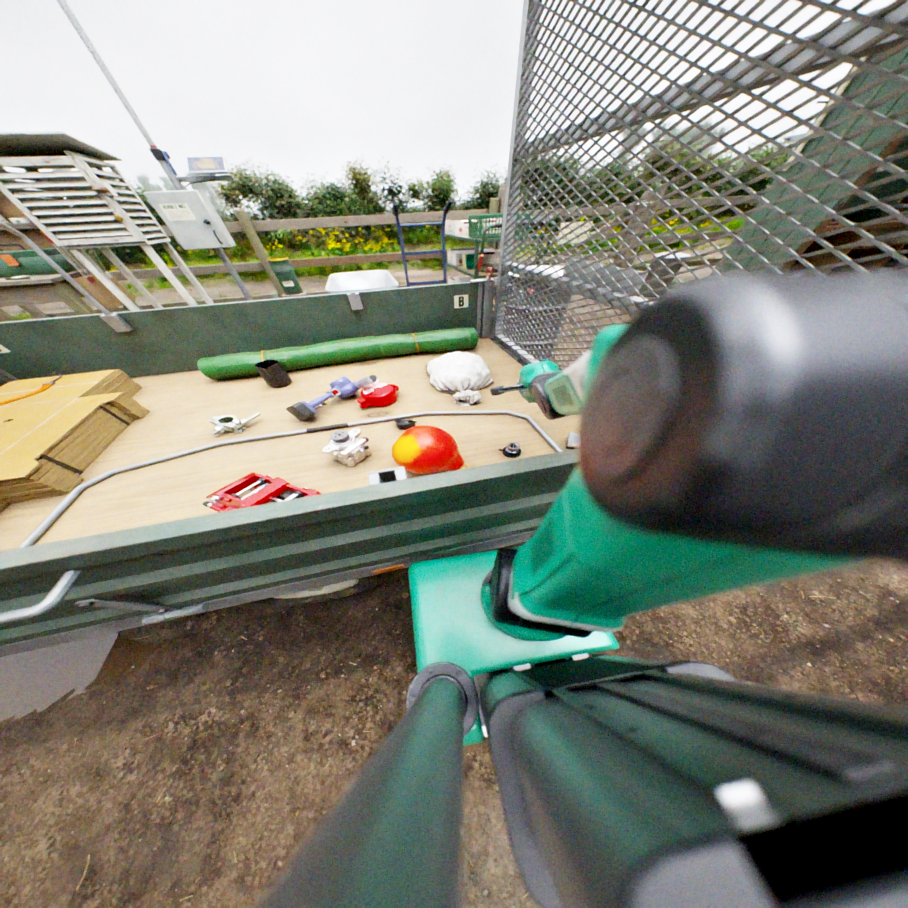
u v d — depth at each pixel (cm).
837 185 180.0
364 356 121.5
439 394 100.2
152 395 108.0
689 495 6.0
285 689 75.7
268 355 111.3
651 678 23.7
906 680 72.3
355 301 112.6
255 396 104.3
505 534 54.0
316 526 36.0
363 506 31.7
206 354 119.4
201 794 62.4
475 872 53.8
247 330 115.0
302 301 110.6
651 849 7.5
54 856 56.9
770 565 9.8
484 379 101.5
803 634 80.6
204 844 57.4
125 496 68.3
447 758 14.5
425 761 12.7
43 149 147.3
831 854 16.1
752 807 8.1
